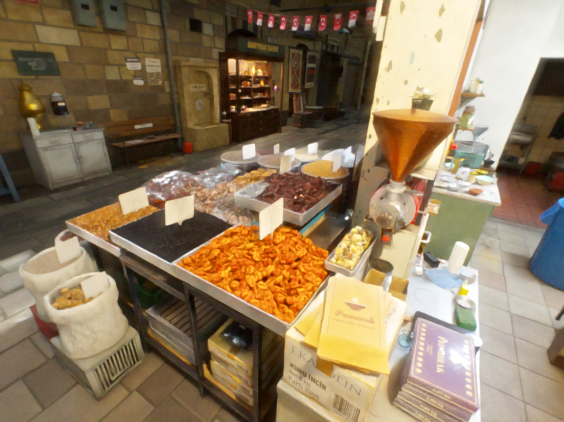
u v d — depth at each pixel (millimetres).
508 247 3426
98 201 4109
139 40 5377
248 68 8117
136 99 5635
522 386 1855
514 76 3398
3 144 4153
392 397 878
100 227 1737
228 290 1053
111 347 1677
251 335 1457
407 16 1265
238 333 1459
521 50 3286
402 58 1334
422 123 895
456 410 725
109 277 1687
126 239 1484
